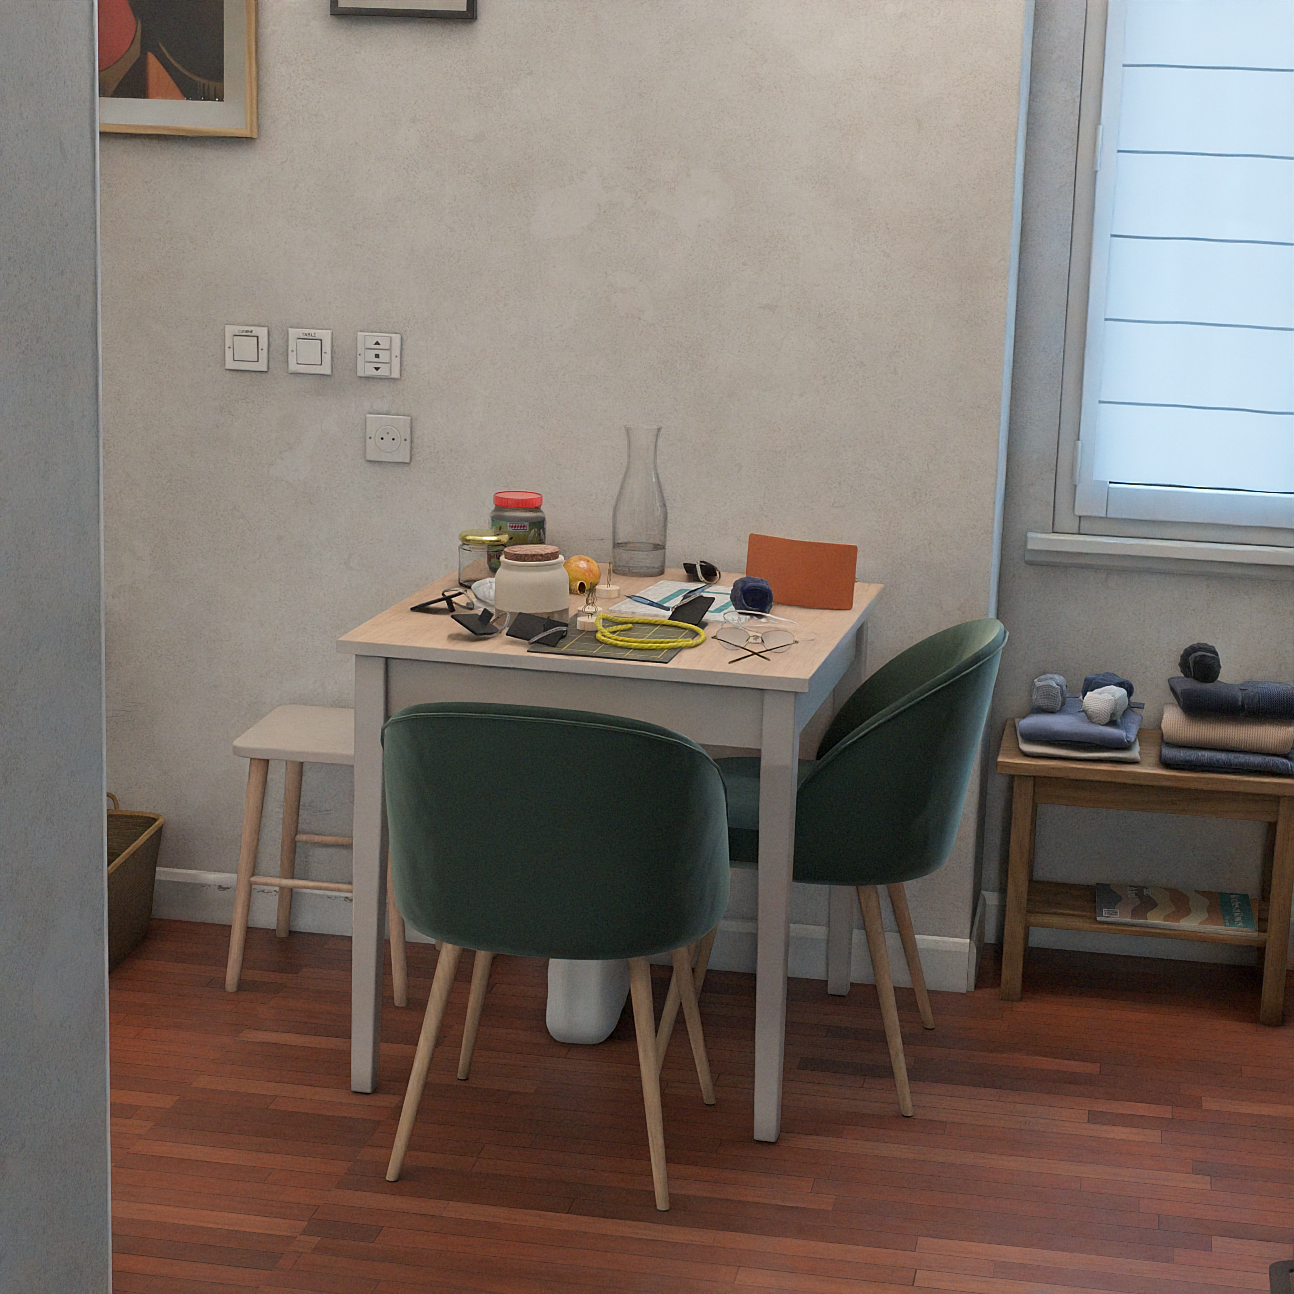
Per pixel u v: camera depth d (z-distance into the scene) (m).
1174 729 4.742
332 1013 4.708
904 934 4.655
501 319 4.833
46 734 2.496
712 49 4.666
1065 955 5.140
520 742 3.749
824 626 4.387
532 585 4.269
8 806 2.422
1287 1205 4.039
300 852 5.118
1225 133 4.770
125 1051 4.501
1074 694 5.010
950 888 4.894
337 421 4.929
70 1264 2.649
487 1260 3.770
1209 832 5.089
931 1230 3.913
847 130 4.651
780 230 4.708
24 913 2.475
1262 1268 3.824
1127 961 5.117
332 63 4.795
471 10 4.706
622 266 4.773
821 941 4.947
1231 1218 3.987
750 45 4.652
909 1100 4.329
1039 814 5.143
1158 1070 4.566
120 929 4.880
